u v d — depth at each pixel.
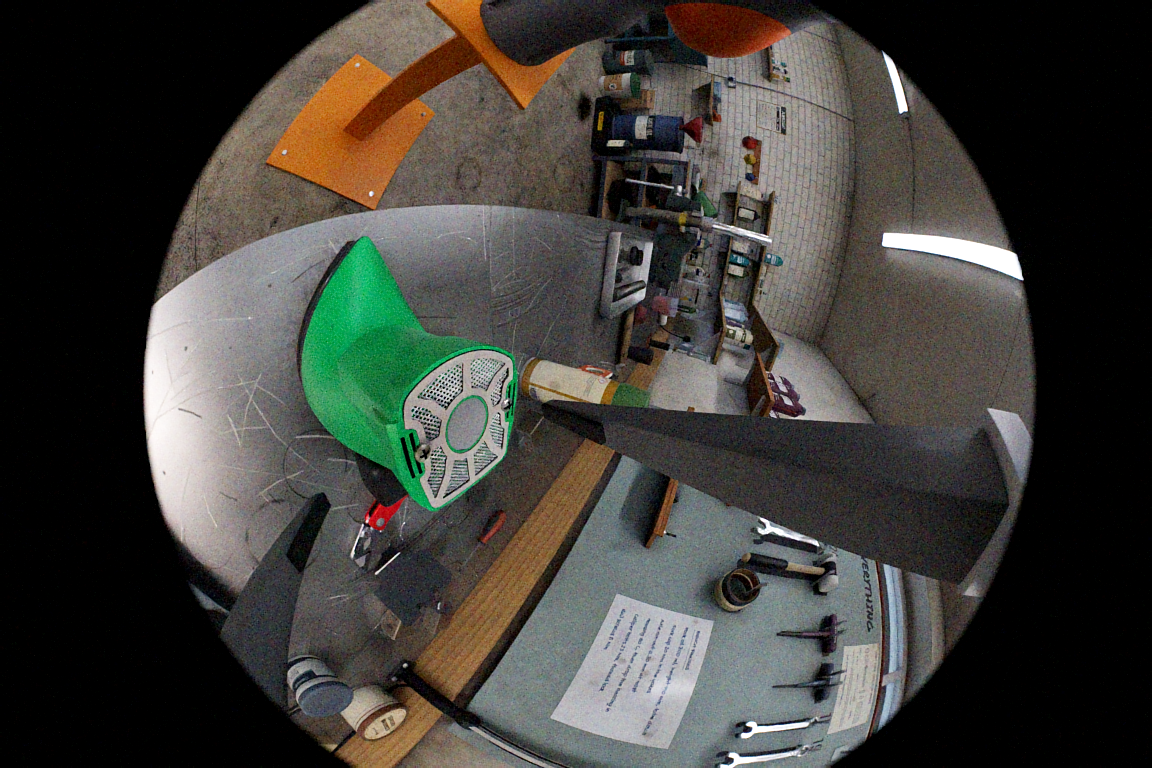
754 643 0.333
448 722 0.181
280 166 0.225
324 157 0.359
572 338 0.561
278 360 0.103
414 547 0.273
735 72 1.170
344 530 0.173
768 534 0.572
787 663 0.267
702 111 1.626
